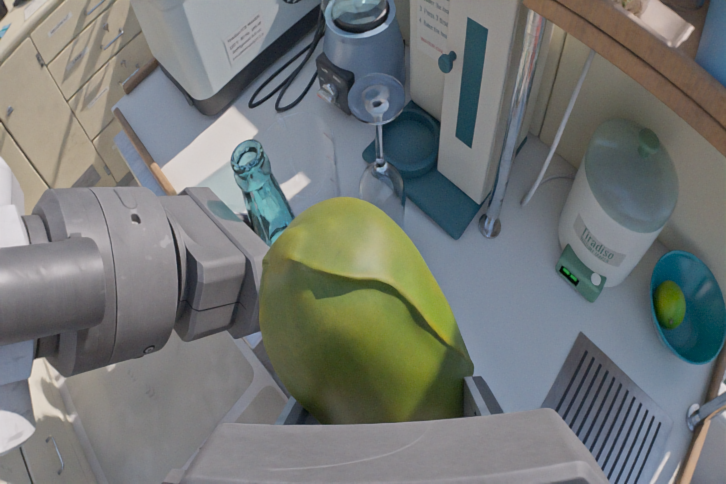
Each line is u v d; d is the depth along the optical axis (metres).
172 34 0.586
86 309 0.167
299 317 0.119
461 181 0.583
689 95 0.260
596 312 0.523
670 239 0.535
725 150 0.253
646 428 0.448
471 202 0.588
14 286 0.136
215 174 0.674
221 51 0.655
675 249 0.536
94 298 0.169
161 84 0.792
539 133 0.648
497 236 0.585
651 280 0.480
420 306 0.128
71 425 1.384
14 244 0.163
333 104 0.717
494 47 0.407
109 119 1.596
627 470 0.430
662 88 0.276
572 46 0.508
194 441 1.363
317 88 0.738
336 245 0.121
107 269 0.198
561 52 0.532
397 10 0.727
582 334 0.511
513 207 0.603
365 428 0.102
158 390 1.449
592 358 0.496
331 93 0.654
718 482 0.738
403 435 0.098
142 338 0.225
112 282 0.200
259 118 0.719
